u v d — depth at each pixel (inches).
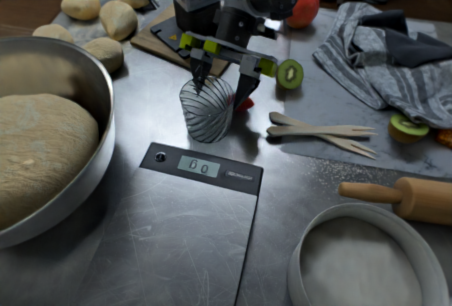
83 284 13.09
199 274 13.39
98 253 13.83
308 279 12.33
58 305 13.82
